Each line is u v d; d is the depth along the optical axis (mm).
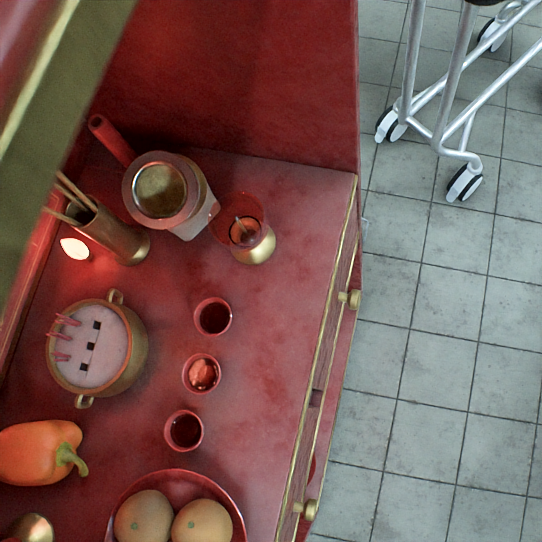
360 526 1202
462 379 1311
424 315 1364
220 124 563
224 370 549
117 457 520
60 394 540
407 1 1700
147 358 553
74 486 510
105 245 528
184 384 515
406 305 1373
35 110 75
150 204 559
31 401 537
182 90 504
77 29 80
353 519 1207
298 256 588
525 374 1313
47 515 500
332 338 720
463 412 1285
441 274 1398
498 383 1307
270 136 570
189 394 541
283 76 451
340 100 473
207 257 589
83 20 81
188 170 504
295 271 583
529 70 1607
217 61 445
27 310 547
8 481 466
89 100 88
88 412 534
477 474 1237
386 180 1485
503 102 1567
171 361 552
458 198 1415
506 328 1351
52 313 569
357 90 464
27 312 568
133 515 426
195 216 548
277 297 574
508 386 1304
